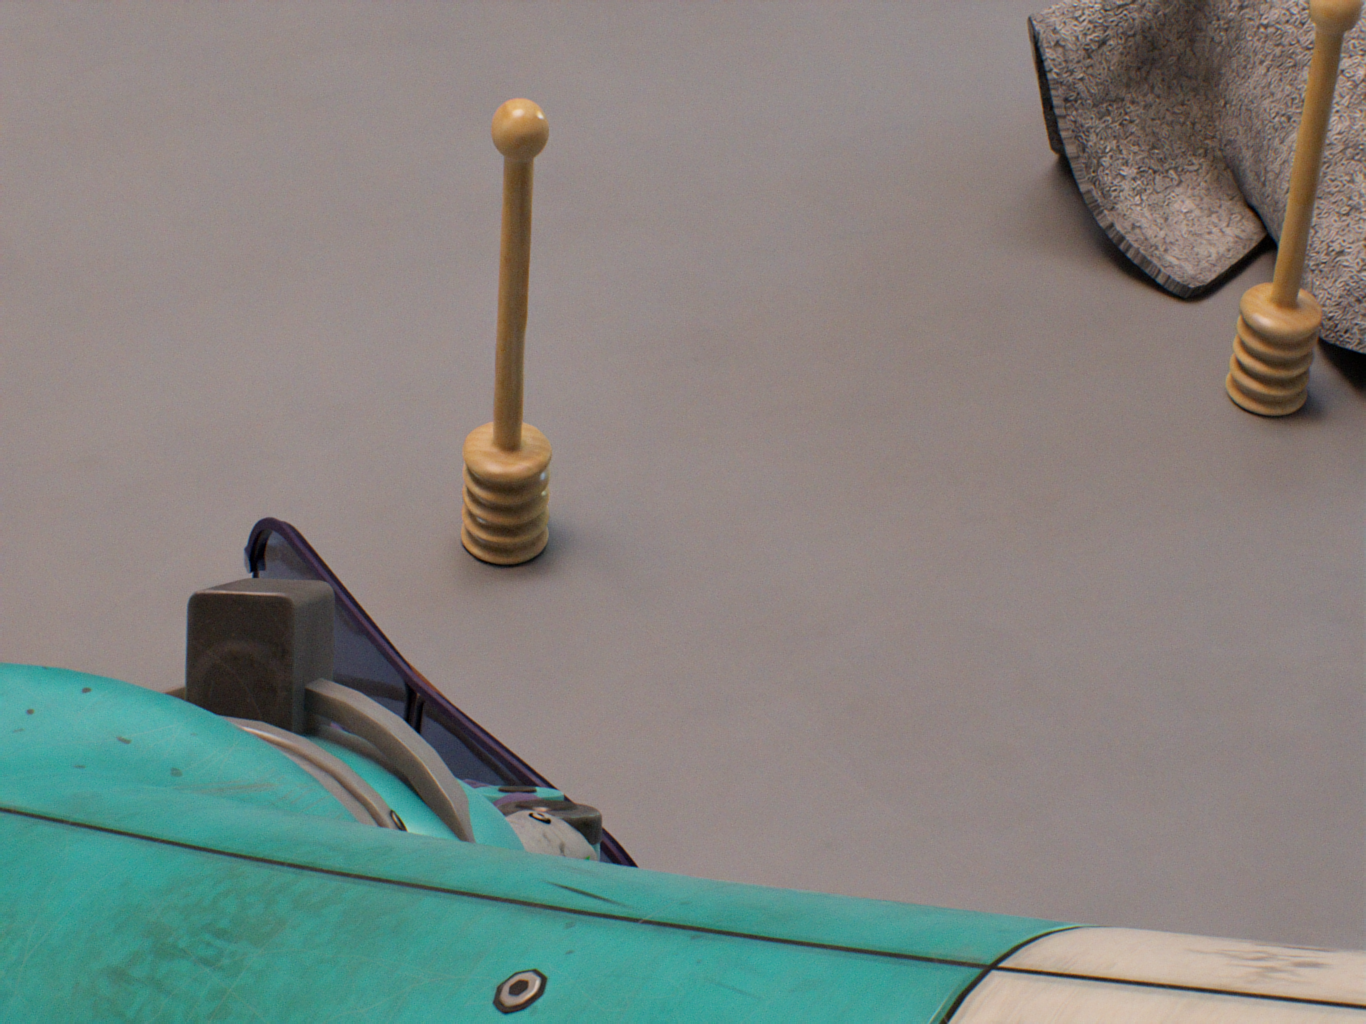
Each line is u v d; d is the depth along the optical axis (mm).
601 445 759
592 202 839
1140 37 820
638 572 723
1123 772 681
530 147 662
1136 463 765
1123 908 650
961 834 664
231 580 713
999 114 884
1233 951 218
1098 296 819
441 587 715
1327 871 662
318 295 799
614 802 665
